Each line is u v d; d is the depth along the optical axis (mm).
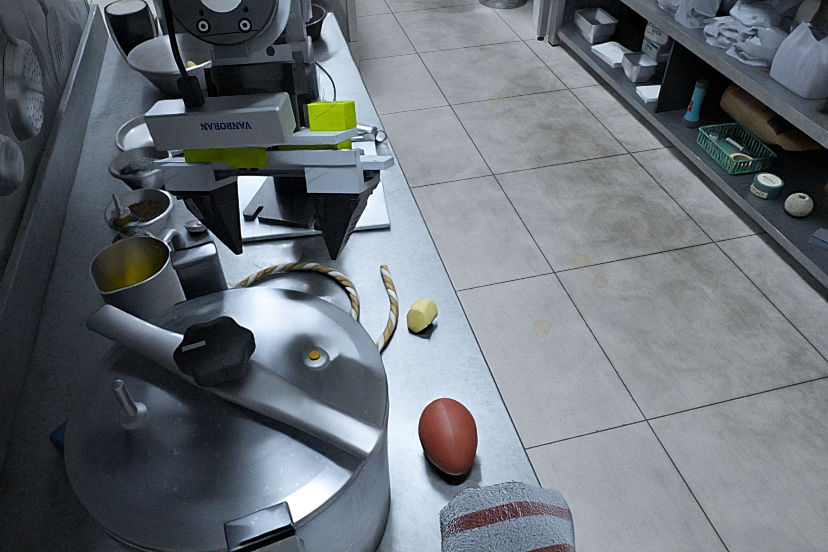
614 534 1450
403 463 643
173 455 448
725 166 2341
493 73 3191
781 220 2126
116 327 510
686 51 2502
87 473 446
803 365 1800
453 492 619
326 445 457
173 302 743
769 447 1609
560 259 2148
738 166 2300
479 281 2074
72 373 735
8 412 675
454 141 2717
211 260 563
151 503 426
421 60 3315
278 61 446
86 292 834
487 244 2211
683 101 2664
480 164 2583
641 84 2865
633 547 1427
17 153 680
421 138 2739
